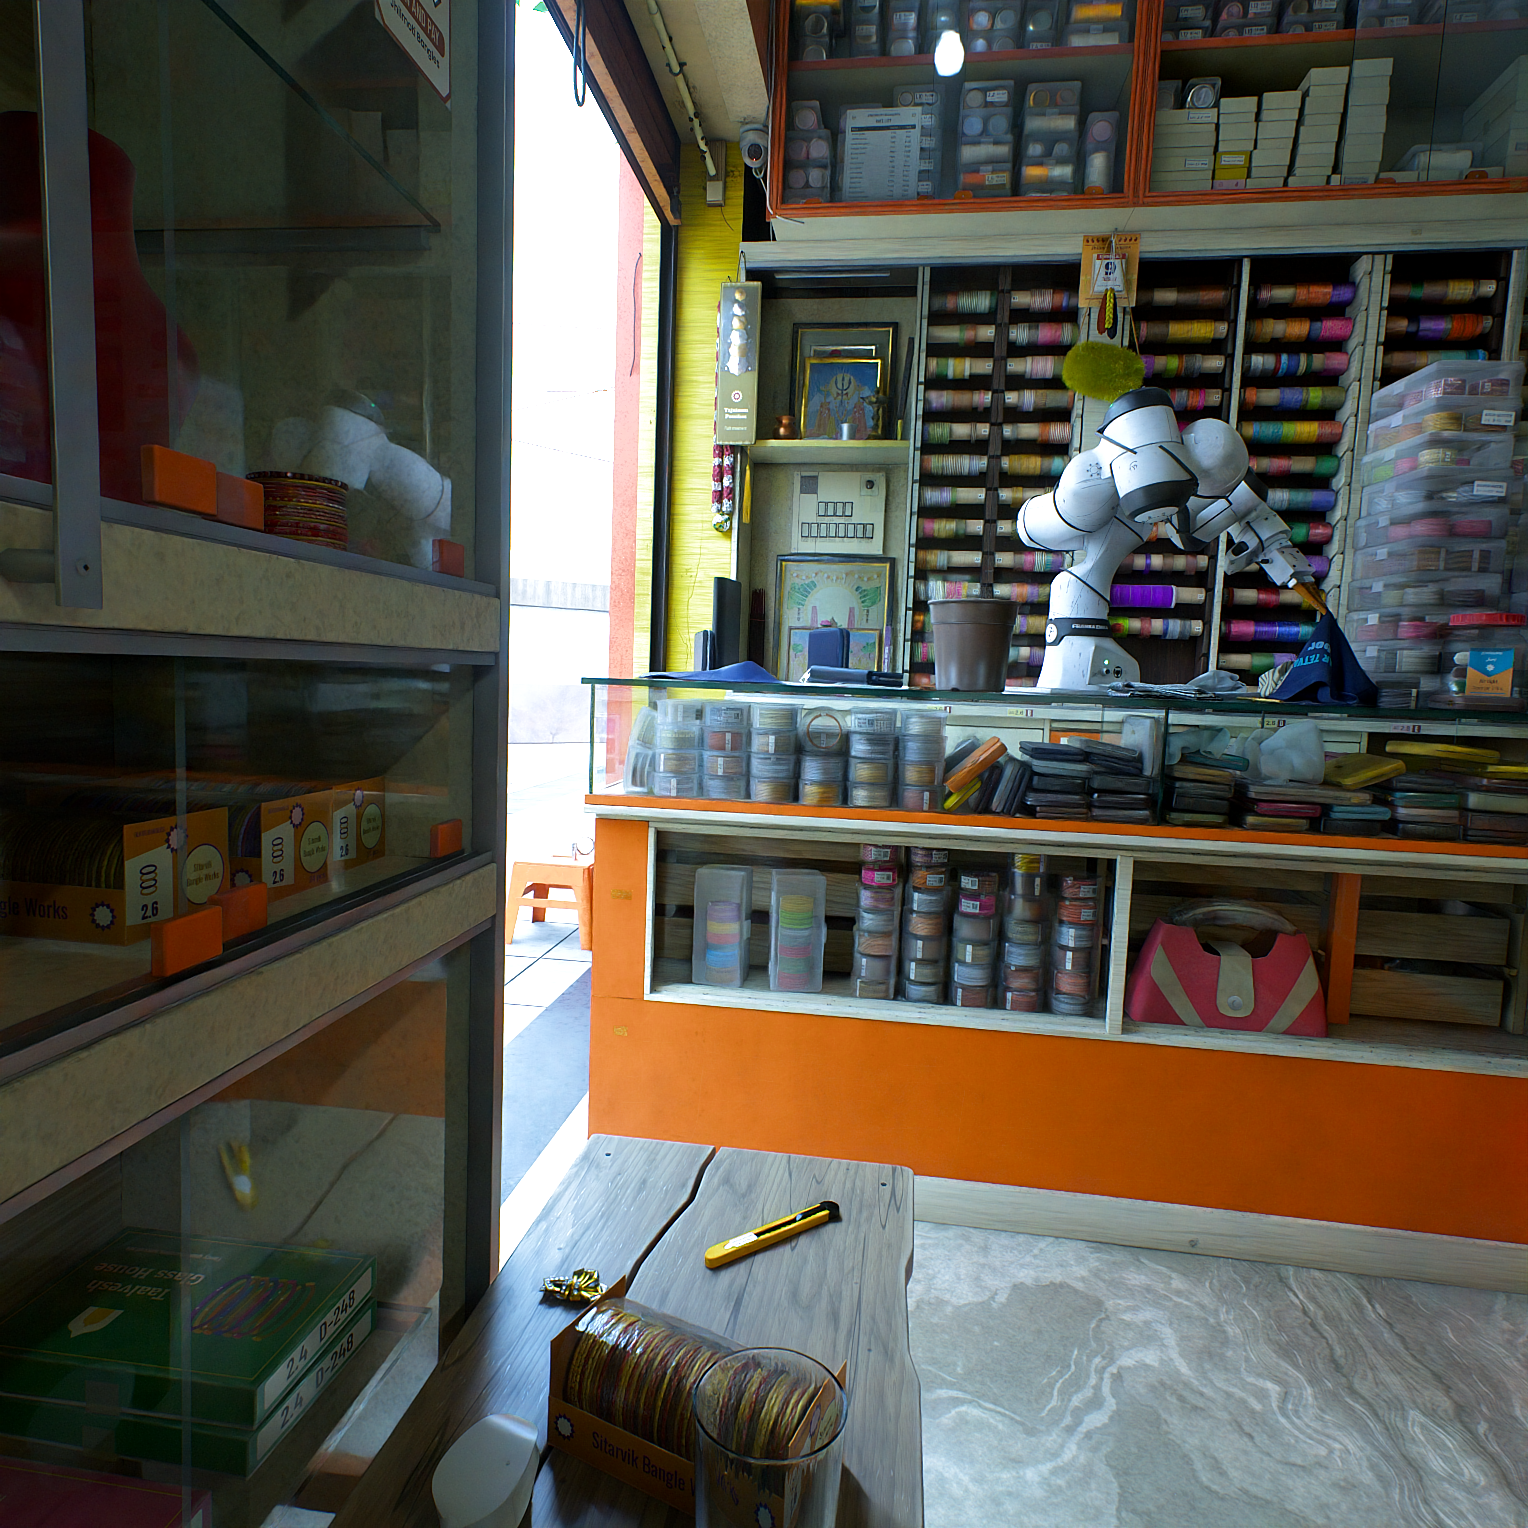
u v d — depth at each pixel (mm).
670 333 3089
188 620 440
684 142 3082
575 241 11860
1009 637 1737
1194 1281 1655
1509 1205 1664
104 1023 410
